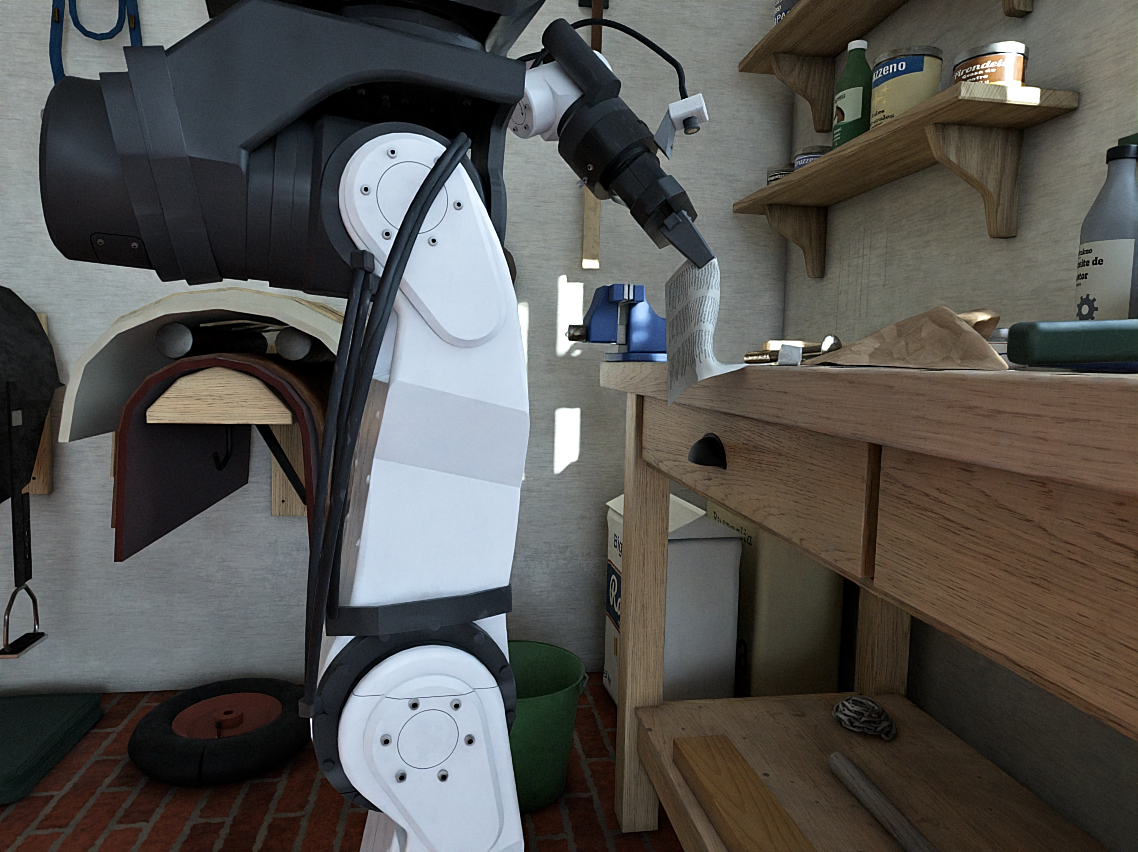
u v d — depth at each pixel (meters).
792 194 1.705
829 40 1.708
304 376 1.291
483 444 0.515
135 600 1.874
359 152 0.453
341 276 0.493
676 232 0.764
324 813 1.410
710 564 1.602
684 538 1.582
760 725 1.294
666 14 1.956
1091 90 1.081
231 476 1.703
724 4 1.978
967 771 1.162
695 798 1.073
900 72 1.312
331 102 0.572
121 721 1.739
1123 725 0.384
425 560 0.520
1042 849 0.977
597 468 2.031
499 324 0.490
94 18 1.750
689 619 1.598
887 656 1.426
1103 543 0.381
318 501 0.449
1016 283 1.220
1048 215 1.156
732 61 1.994
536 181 1.940
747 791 1.028
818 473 0.677
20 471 1.503
